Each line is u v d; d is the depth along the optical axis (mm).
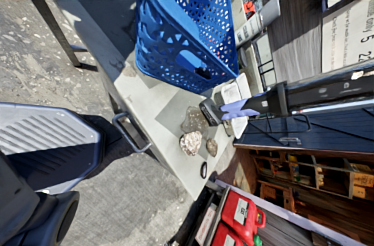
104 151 675
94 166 511
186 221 1139
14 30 522
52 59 599
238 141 2129
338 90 111
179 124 212
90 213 634
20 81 517
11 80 500
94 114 701
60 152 439
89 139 508
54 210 137
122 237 730
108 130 745
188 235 1129
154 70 161
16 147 371
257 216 924
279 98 145
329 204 2408
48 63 587
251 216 847
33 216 103
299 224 814
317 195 2635
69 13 116
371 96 101
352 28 272
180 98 223
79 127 488
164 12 81
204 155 259
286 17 332
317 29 307
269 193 2764
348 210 2211
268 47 2111
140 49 130
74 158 466
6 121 364
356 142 1110
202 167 238
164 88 196
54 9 627
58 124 445
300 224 811
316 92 123
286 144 1508
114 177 737
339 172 2212
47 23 407
